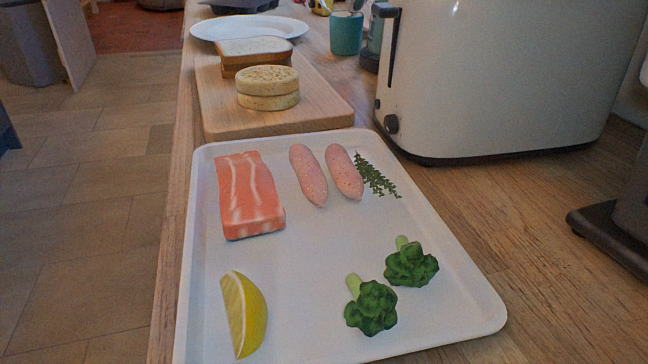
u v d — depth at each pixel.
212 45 0.873
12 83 3.200
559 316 0.285
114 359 1.222
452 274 0.315
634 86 0.540
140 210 1.839
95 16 5.327
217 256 0.331
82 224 1.753
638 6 0.393
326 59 0.794
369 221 0.371
